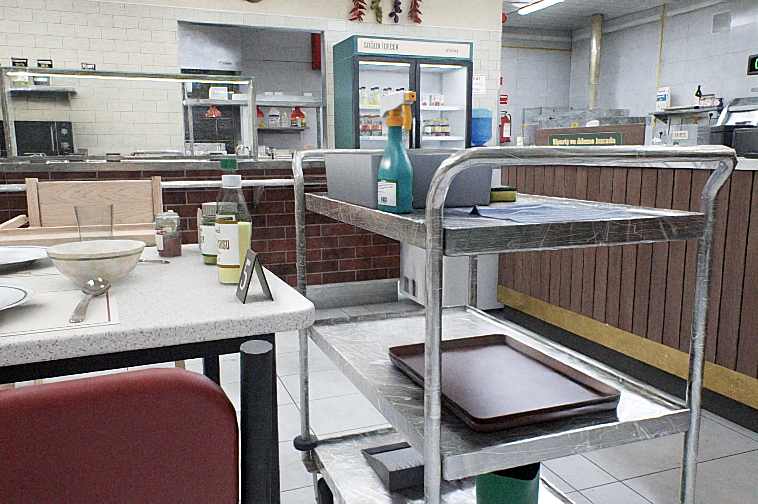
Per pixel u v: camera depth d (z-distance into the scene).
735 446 2.053
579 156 0.869
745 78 7.640
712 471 1.895
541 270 3.166
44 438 0.351
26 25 5.176
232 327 0.813
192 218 3.438
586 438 1.009
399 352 1.376
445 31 6.504
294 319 0.845
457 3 6.506
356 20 6.147
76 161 3.292
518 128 10.416
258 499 0.425
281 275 3.667
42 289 0.987
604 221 0.958
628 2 8.548
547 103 10.545
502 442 0.988
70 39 5.301
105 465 0.370
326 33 6.063
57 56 5.285
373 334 1.567
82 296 0.933
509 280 3.448
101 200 1.899
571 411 1.070
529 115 10.454
